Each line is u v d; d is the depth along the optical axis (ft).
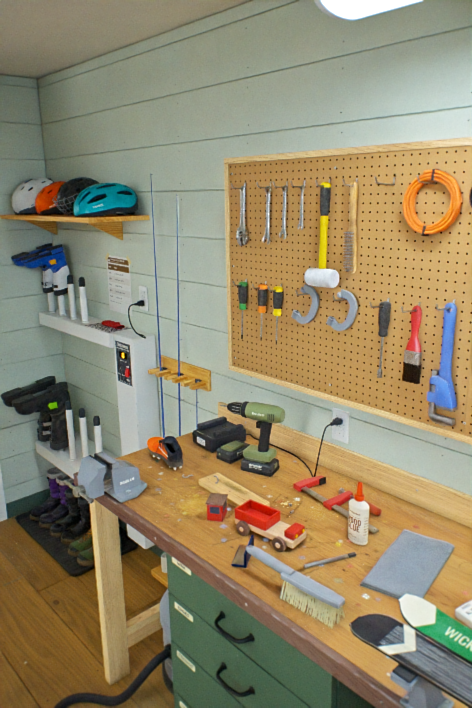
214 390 8.054
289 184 6.265
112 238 9.329
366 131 5.539
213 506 5.540
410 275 5.379
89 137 9.289
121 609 7.262
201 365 8.174
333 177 5.821
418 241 5.256
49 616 8.611
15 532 10.789
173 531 5.427
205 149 7.287
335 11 3.917
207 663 5.348
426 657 3.318
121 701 6.877
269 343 6.948
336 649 3.990
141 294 8.953
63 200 8.567
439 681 3.154
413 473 5.849
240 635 4.864
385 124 5.378
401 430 5.863
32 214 9.937
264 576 4.765
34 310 10.936
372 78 5.389
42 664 7.727
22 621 8.519
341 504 5.809
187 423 8.698
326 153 5.815
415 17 4.983
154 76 7.779
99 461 5.918
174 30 7.312
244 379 7.535
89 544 10.102
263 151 6.567
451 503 5.503
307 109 6.004
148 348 8.842
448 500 5.522
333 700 4.178
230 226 7.084
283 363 6.833
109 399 10.408
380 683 3.708
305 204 6.151
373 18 5.274
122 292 9.398
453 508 5.497
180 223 7.940
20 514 11.211
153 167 8.166
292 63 6.041
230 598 4.698
